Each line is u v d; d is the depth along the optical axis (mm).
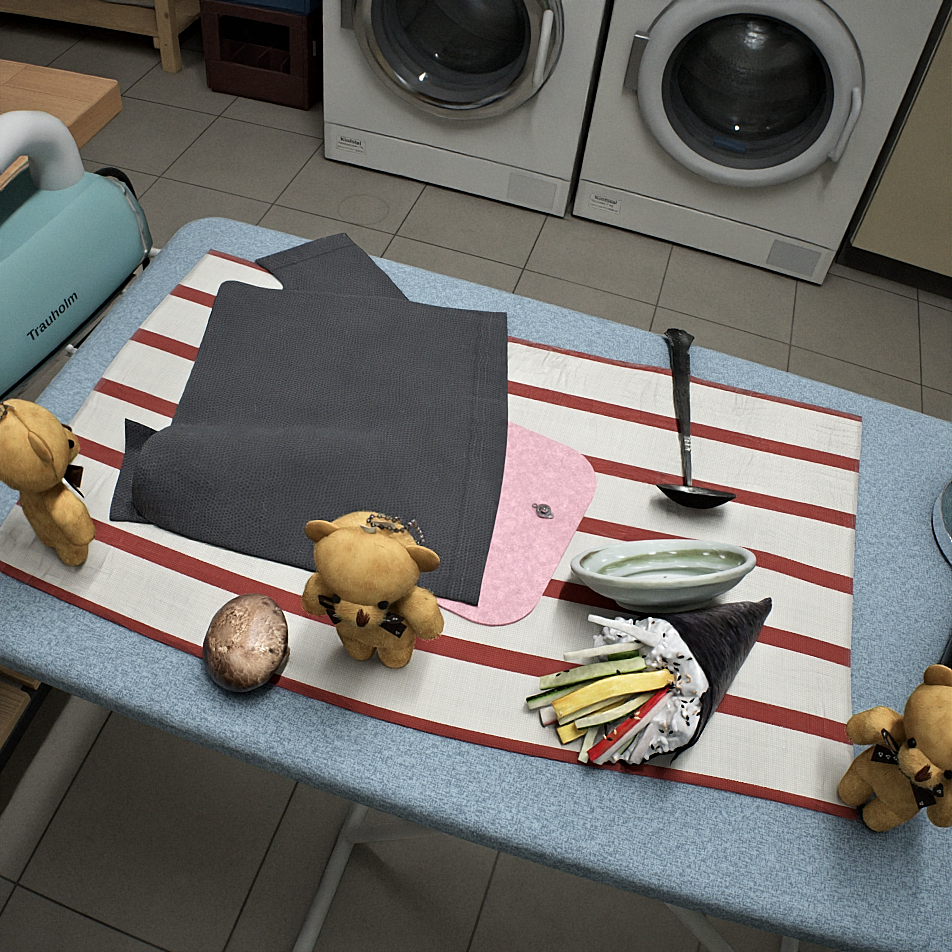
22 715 1137
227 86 2422
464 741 466
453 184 2210
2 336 577
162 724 467
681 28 1737
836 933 419
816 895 427
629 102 1938
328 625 499
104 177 643
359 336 629
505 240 2136
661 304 2042
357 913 1212
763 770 465
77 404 582
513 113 2020
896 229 2009
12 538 514
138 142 2281
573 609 518
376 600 407
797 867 435
